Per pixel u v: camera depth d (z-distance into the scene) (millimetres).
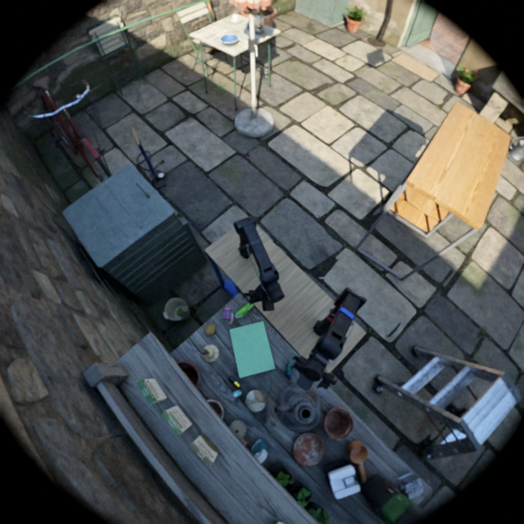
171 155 2811
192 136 2918
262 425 1141
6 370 471
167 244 1787
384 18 3538
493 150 1614
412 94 3281
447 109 3195
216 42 2484
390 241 2437
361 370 2013
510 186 2730
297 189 2649
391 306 2205
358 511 996
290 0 3991
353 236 2453
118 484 497
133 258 1636
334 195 2624
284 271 1464
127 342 1269
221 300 2216
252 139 2901
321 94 3218
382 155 2837
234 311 1334
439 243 2434
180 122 3008
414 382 1709
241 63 3260
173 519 535
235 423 1085
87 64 2775
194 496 619
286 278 1448
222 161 2780
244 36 2530
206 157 2799
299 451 1094
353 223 2505
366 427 1135
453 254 2392
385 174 2735
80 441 521
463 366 1562
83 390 667
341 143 2892
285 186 2661
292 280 1444
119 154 2826
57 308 894
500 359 2021
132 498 494
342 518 986
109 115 3080
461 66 3068
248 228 1067
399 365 2025
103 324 1168
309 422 928
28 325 652
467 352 2053
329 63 3498
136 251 1609
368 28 3850
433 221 2450
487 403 1236
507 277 2305
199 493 739
